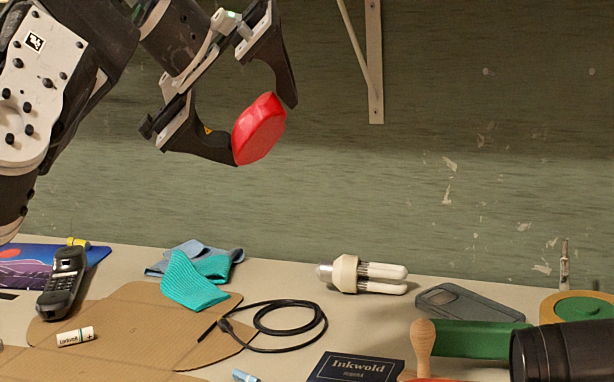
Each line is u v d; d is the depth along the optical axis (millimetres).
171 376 1057
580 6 1135
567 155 1184
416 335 954
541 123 1189
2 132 549
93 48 618
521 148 1208
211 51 755
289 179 1373
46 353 1140
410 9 1232
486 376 1004
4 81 563
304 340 1124
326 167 1341
